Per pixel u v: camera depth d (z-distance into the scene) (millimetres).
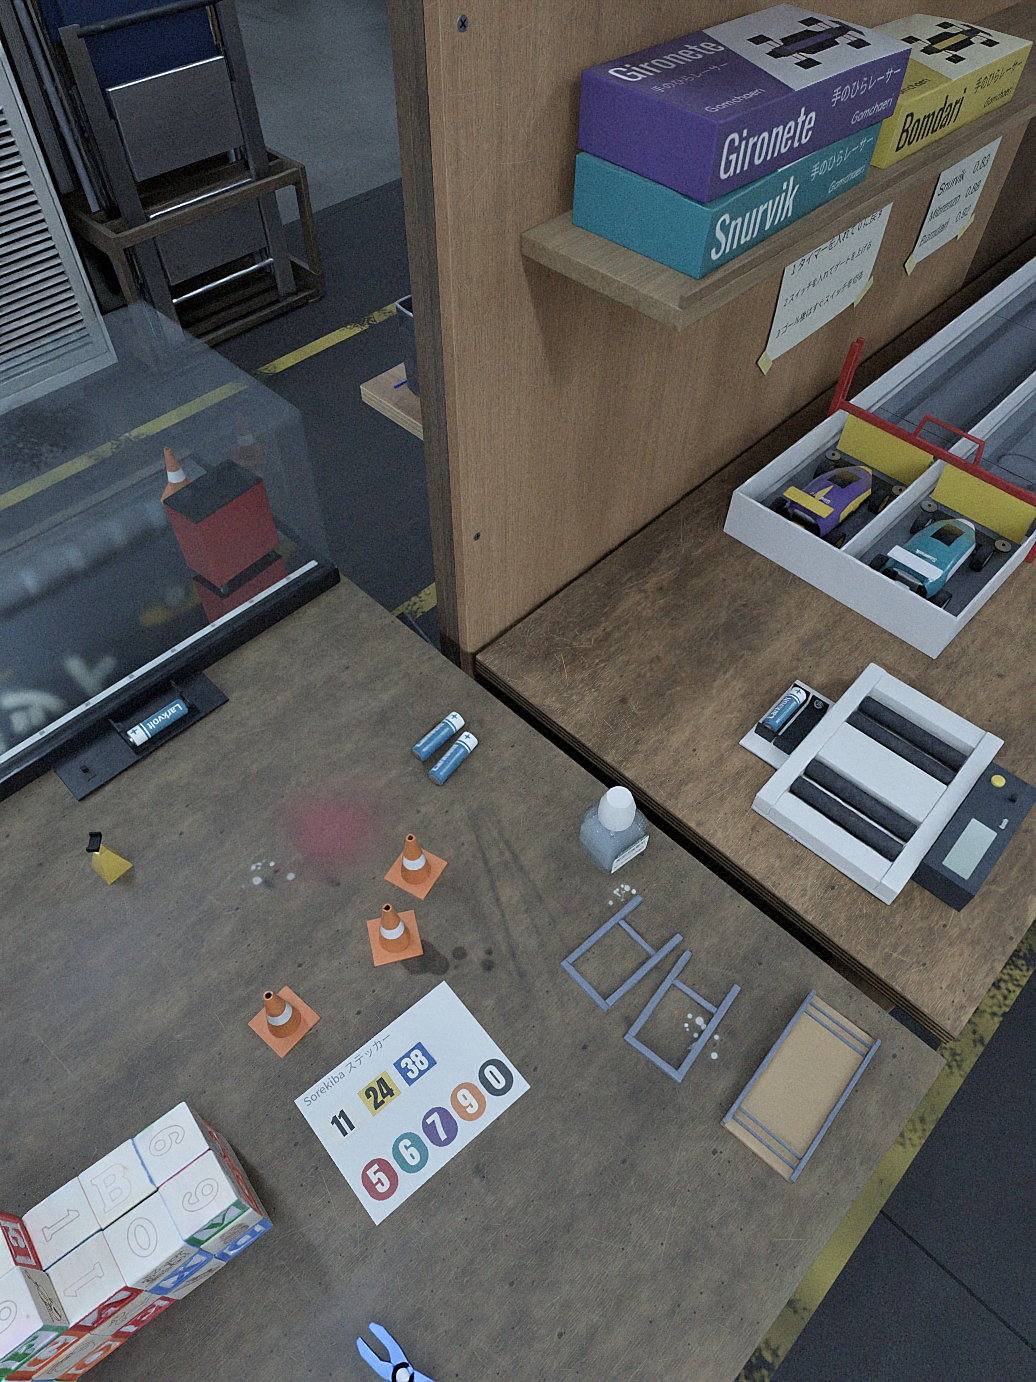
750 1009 604
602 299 664
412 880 652
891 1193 1188
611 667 810
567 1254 516
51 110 2067
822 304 943
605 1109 565
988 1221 1168
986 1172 1204
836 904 672
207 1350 486
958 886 651
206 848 673
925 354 1067
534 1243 519
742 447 1012
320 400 2253
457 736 738
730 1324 496
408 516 1992
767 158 510
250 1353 485
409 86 477
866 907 671
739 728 770
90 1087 568
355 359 2365
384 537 1950
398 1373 476
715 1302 502
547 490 762
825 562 847
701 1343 491
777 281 847
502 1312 499
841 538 891
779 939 634
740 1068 581
